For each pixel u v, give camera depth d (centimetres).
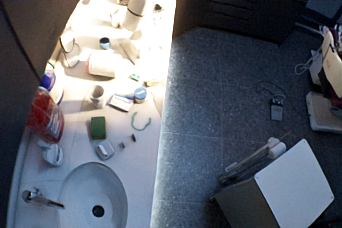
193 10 224.9
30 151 91.5
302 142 115.8
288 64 259.2
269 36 256.8
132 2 79.3
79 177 98.4
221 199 162.4
